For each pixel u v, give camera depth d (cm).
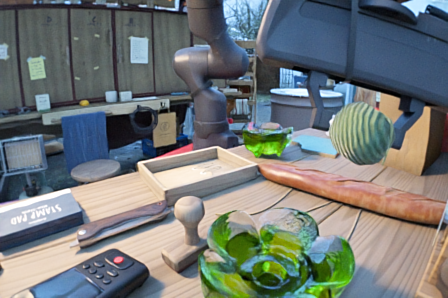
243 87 310.2
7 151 112.5
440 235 23.5
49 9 143.8
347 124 17.5
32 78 148.4
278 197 36.7
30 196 122.1
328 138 68.3
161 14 200.4
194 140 88.0
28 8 134.3
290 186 38.7
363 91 315.6
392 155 46.4
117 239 26.5
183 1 222.1
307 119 186.8
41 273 20.0
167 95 220.1
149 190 38.6
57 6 146.8
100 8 167.2
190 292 20.0
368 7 16.7
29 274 19.5
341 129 17.9
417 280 19.1
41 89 154.3
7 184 205.0
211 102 79.8
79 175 137.0
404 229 27.1
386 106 46.0
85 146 157.8
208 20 66.8
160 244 26.2
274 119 207.7
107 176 141.3
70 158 154.6
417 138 42.0
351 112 17.6
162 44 208.1
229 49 73.9
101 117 162.6
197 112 82.6
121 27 181.5
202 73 78.0
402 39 17.1
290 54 18.6
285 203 34.9
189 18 68.7
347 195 32.2
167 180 40.8
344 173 44.7
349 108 17.9
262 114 589.6
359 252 24.1
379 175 43.3
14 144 109.6
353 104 18.2
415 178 41.2
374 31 17.4
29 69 145.7
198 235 24.0
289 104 188.8
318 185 35.0
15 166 110.2
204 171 44.5
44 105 145.5
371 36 17.3
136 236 27.3
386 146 16.8
